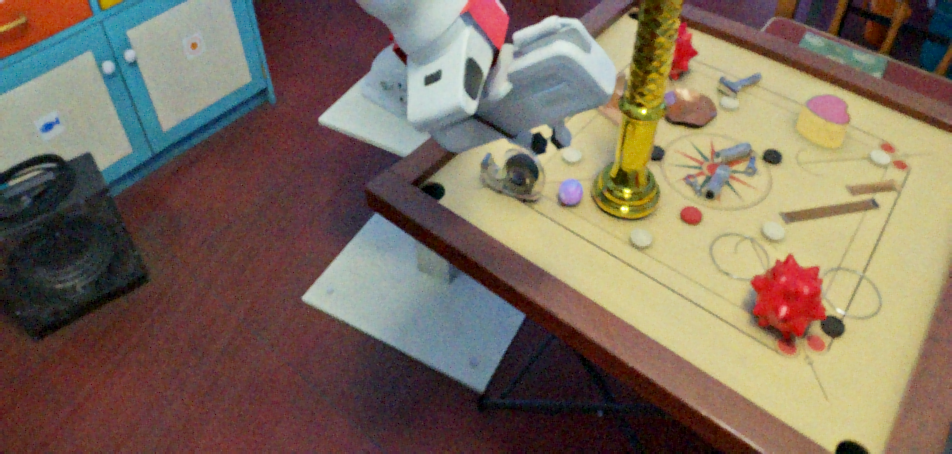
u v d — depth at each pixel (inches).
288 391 57.78
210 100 78.42
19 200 57.15
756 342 31.76
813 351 31.35
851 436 28.35
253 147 80.43
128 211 73.24
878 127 42.82
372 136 50.23
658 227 36.98
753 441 27.54
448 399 57.00
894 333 31.92
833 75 45.64
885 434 28.36
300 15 101.79
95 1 63.10
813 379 30.32
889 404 29.33
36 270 61.42
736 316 32.81
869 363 30.81
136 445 54.44
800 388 30.03
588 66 21.98
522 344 60.67
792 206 37.96
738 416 28.33
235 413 56.42
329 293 64.26
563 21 21.33
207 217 72.42
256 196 74.57
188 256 68.60
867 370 30.56
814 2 70.79
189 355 60.41
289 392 57.72
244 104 84.21
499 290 34.34
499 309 62.77
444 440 54.49
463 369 58.40
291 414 56.29
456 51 21.09
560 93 23.15
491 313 62.47
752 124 43.10
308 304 64.16
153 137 74.53
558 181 39.67
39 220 55.64
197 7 72.03
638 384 30.46
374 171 77.19
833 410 29.22
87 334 62.05
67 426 55.57
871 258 35.21
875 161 40.17
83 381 58.58
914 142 41.76
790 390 29.97
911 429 27.67
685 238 36.39
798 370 30.67
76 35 62.93
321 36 97.56
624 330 31.41
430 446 54.16
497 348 59.83
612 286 34.18
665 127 43.01
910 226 36.76
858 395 29.69
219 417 56.18
